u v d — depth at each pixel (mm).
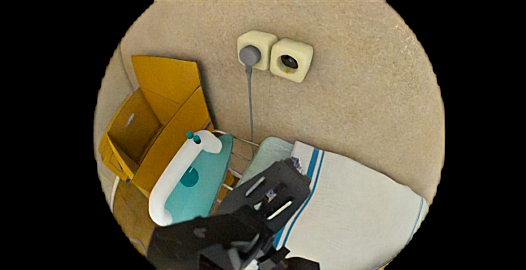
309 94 354
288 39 264
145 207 964
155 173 355
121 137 610
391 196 333
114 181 937
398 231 268
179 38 368
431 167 274
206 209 296
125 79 844
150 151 313
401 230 267
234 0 231
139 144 786
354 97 300
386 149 353
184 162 237
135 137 736
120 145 611
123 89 868
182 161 235
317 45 254
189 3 252
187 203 258
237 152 831
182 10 275
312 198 337
